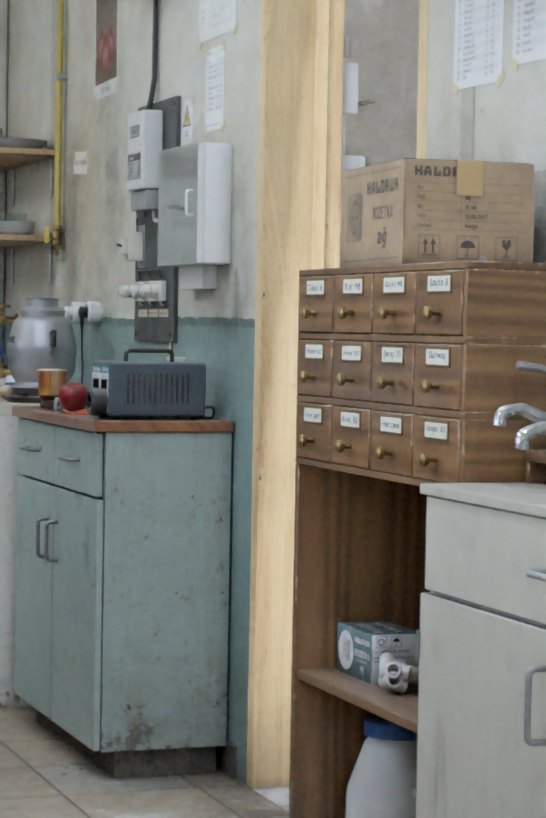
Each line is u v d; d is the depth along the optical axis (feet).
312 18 16.735
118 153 20.569
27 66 24.144
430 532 10.570
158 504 17.089
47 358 20.355
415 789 12.459
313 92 16.764
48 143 23.202
